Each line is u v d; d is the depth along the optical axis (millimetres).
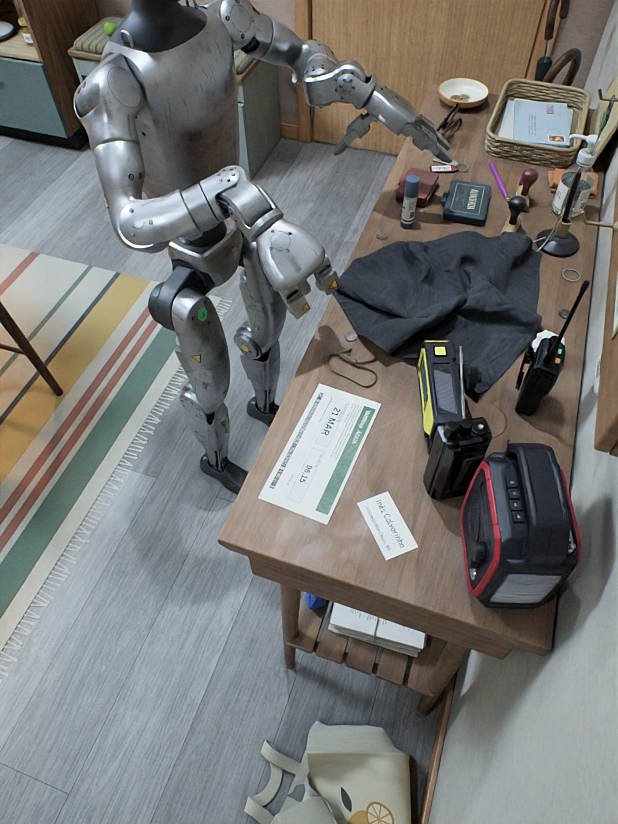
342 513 770
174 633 1464
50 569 1560
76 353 2003
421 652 1218
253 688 1388
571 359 918
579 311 978
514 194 1169
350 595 822
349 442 833
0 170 2655
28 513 1656
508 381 894
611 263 557
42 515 1652
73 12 2469
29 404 1879
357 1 2242
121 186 821
